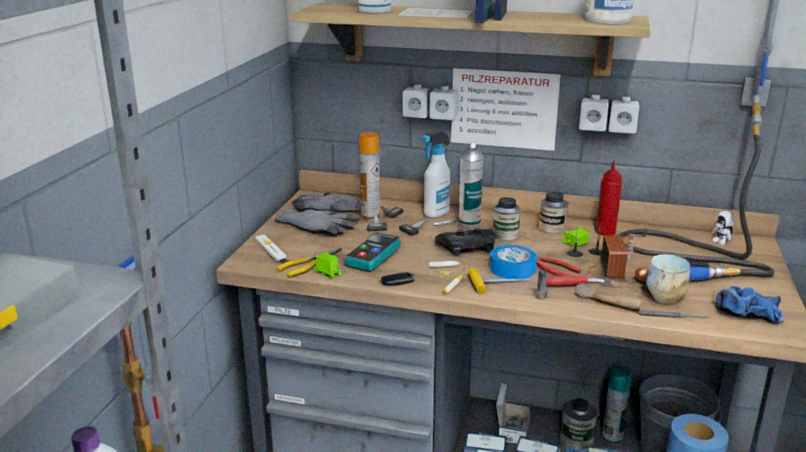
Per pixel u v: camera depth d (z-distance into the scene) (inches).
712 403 87.25
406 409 77.93
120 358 62.82
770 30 74.47
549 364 97.40
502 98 85.33
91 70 55.50
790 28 75.34
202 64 70.79
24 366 29.58
